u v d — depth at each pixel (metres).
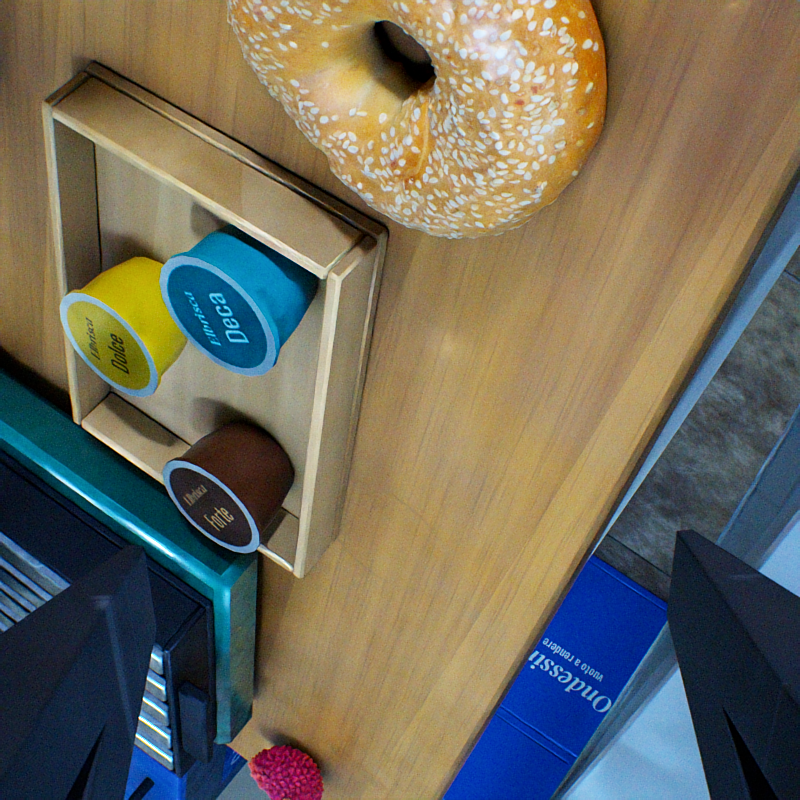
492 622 0.451
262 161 0.360
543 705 1.926
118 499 0.500
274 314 0.356
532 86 0.259
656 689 0.392
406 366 0.386
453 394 0.382
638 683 0.548
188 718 0.523
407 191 0.297
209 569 0.488
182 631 0.487
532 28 0.253
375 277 0.361
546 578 0.415
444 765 0.550
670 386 0.328
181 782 1.402
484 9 0.252
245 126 0.358
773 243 0.604
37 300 0.492
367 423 0.416
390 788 0.601
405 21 0.264
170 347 0.408
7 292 0.503
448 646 0.480
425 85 0.291
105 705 0.118
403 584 0.469
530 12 0.252
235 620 0.514
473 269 0.343
